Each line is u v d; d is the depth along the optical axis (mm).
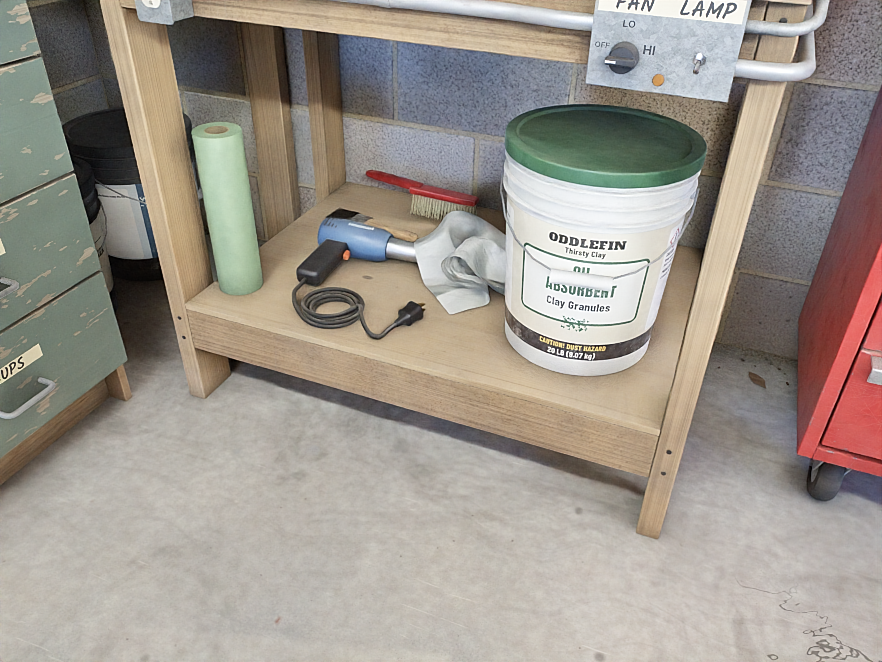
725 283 936
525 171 1053
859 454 1140
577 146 1064
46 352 1234
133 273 1840
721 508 1277
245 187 1285
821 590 1142
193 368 1444
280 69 1700
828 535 1233
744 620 1096
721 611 1107
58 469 1317
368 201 1737
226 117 1877
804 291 1547
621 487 1312
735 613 1105
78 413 1413
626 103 1482
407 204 1728
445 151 1692
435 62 1589
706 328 979
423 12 899
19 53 1064
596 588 1136
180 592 1113
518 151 1044
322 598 1110
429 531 1220
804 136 1391
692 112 1444
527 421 1186
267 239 2048
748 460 1376
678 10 749
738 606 1115
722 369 1608
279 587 1124
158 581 1128
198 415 1445
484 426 1228
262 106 1757
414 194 1666
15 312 1159
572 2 829
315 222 1639
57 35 1803
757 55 787
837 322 1106
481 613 1095
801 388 1268
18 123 1088
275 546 1188
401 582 1137
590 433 1150
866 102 1322
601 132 1116
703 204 1531
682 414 1066
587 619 1091
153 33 1133
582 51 853
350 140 1772
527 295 1160
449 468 1341
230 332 1346
